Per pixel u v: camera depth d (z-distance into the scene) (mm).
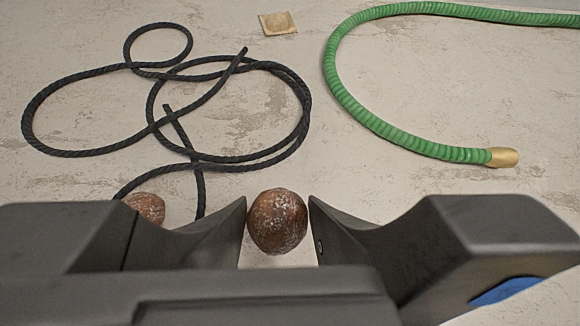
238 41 311
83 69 281
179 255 55
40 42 299
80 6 334
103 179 219
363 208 213
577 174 234
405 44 316
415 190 222
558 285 189
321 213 108
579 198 222
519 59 307
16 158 227
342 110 263
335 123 255
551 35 331
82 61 286
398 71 293
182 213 207
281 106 263
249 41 311
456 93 278
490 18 333
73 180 218
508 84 287
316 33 322
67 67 281
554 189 226
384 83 283
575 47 320
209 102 263
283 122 253
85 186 216
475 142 248
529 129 257
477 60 305
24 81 270
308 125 244
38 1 336
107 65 285
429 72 293
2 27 310
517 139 251
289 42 312
